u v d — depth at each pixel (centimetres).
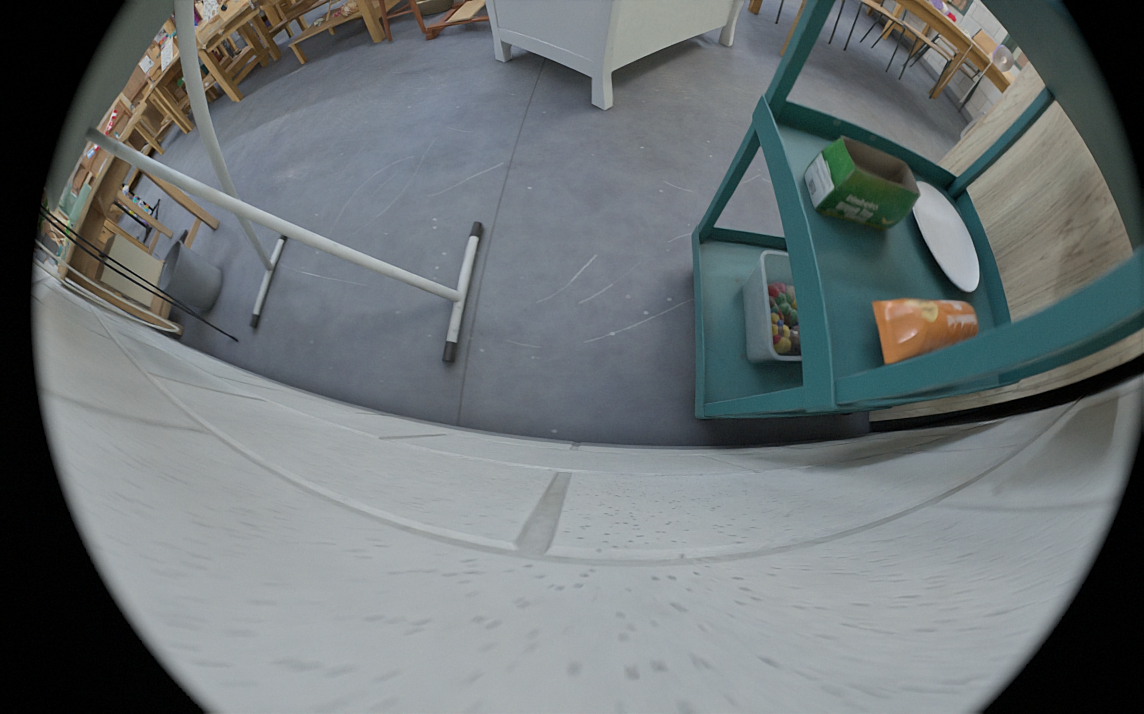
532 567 8.6
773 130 32.9
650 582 8.0
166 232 82.8
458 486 17.8
